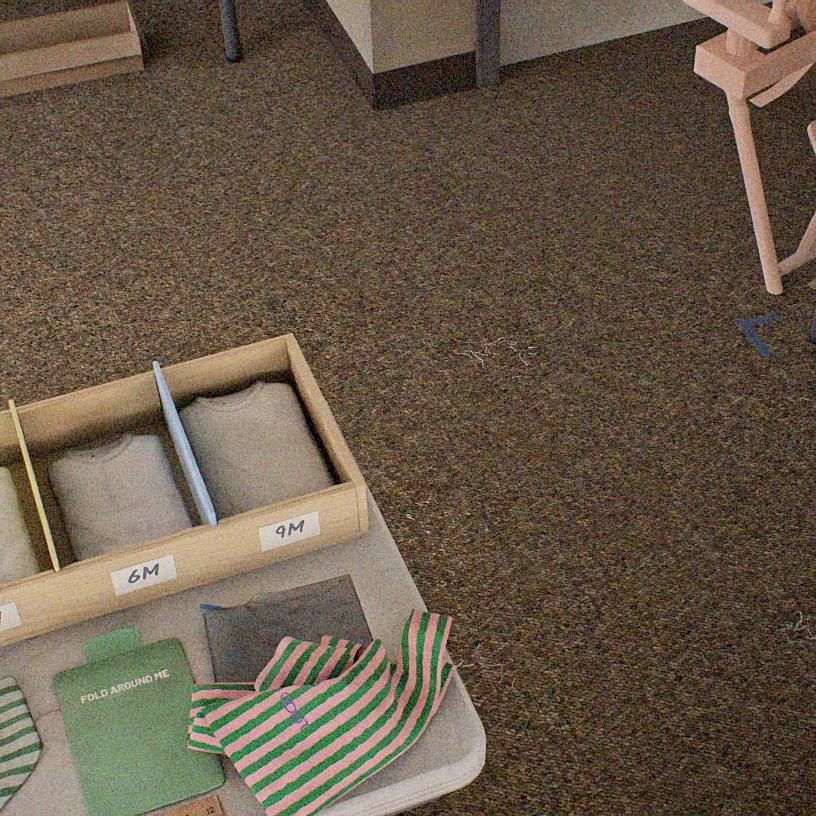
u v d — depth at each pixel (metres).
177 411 1.962
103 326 3.228
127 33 3.822
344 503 1.783
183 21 4.064
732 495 2.849
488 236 3.400
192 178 3.581
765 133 3.639
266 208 3.494
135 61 3.881
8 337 3.213
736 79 3.024
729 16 3.012
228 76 3.875
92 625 1.752
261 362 1.959
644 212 3.444
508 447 2.951
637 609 2.672
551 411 3.016
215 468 1.848
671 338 3.152
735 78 3.025
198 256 3.381
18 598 1.694
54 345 3.192
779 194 3.475
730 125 3.666
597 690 2.558
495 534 2.800
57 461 1.895
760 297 3.232
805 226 3.392
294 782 1.552
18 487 1.893
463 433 2.981
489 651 2.619
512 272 3.312
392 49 3.652
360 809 1.590
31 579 1.692
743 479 2.876
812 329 3.109
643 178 3.531
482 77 3.787
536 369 3.100
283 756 1.564
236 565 1.787
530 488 2.876
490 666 2.597
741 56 3.039
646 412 3.006
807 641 2.615
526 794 2.425
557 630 2.646
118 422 1.939
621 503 2.843
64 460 1.895
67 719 1.661
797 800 2.404
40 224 3.476
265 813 1.577
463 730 1.640
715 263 3.314
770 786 2.423
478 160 3.598
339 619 1.747
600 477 2.890
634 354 3.122
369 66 3.693
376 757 1.585
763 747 2.472
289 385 2.002
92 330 3.221
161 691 1.683
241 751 1.569
